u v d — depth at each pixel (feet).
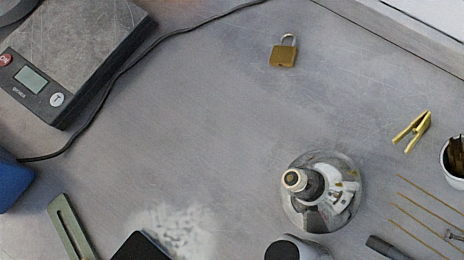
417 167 2.530
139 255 2.375
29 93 2.623
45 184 2.554
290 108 2.672
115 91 2.744
